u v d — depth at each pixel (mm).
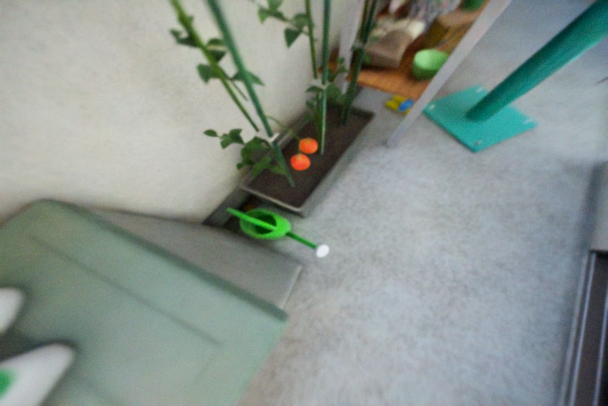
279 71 473
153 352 169
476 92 913
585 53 1050
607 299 584
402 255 636
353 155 769
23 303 186
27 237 208
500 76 976
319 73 643
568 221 683
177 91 304
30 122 201
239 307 185
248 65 387
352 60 560
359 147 780
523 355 534
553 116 873
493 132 820
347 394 501
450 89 939
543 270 619
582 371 519
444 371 520
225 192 595
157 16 234
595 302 583
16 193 223
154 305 185
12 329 177
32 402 151
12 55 171
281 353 534
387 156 787
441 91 933
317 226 673
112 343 174
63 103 212
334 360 528
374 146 806
